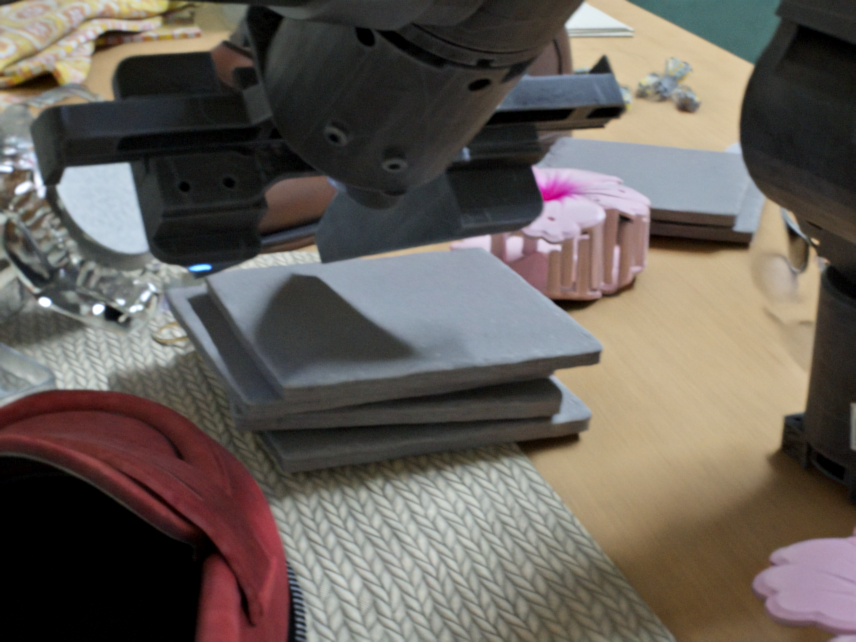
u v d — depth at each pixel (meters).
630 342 0.519
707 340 0.521
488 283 0.475
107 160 0.365
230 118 0.368
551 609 0.355
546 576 0.369
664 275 0.582
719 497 0.415
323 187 0.615
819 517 0.404
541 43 0.325
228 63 0.616
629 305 0.552
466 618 0.351
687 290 0.567
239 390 0.411
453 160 0.398
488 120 0.412
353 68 0.334
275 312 0.444
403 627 0.348
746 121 0.392
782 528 0.398
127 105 0.357
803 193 0.380
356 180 0.368
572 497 0.415
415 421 0.428
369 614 0.353
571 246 0.534
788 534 0.395
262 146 0.384
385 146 0.354
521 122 0.416
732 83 0.905
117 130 0.353
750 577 0.375
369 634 0.345
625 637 0.344
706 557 0.385
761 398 0.476
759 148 0.390
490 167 0.418
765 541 0.392
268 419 0.418
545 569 0.372
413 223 0.428
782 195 0.393
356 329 0.434
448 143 0.358
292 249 0.605
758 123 0.387
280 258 0.586
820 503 0.411
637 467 0.432
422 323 0.440
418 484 0.414
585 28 1.034
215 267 0.402
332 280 0.472
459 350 0.422
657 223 0.619
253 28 0.375
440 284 0.472
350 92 0.340
